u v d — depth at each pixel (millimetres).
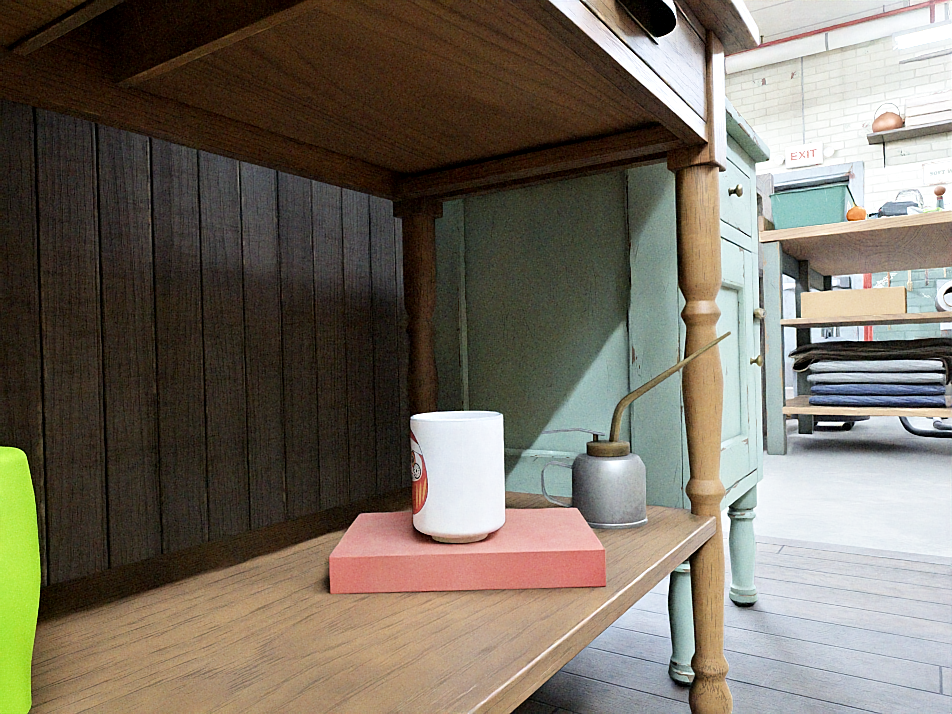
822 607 1096
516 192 963
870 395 2567
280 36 496
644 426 858
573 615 458
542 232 942
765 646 958
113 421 682
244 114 651
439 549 523
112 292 683
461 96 620
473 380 1009
